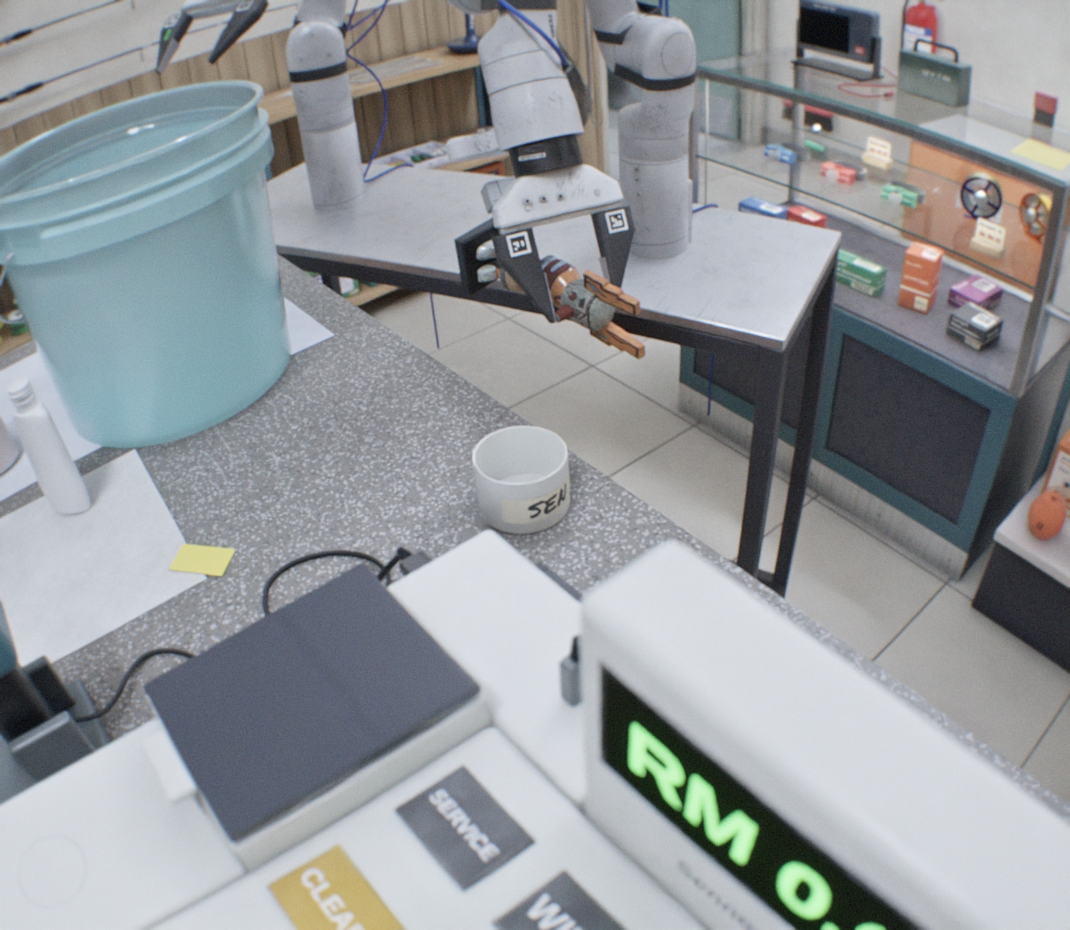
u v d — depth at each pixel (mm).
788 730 198
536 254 726
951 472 1658
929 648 1630
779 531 1936
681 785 235
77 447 787
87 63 2016
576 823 308
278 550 655
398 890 289
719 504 2023
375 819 314
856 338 1713
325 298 979
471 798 317
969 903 154
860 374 1756
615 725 252
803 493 1486
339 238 1267
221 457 755
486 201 771
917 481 1748
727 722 204
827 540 1900
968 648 1615
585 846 300
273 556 651
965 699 1518
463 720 337
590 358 2550
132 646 584
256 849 294
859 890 183
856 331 1705
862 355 1728
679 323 1016
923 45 2912
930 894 161
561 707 351
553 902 281
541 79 668
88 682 557
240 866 298
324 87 1226
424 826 308
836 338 1759
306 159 1320
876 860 173
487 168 2909
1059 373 1615
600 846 300
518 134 681
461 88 2883
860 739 193
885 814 176
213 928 275
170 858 299
